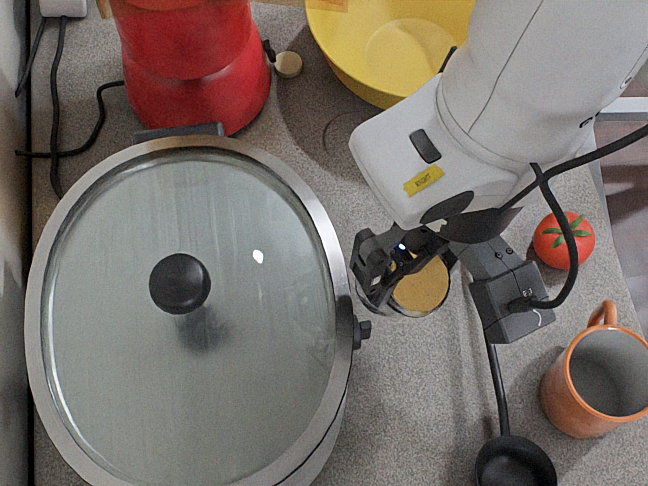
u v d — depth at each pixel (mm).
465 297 797
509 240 823
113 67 903
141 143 653
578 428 707
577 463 733
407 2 928
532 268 519
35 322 588
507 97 399
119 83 866
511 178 437
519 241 822
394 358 771
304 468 586
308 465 595
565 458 735
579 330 785
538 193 466
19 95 897
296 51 915
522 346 777
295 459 552
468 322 787
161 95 797
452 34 921
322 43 852
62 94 888
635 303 1603
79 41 917
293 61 900
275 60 864
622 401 743
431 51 914
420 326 784
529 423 748
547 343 779
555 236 780
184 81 785
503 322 506
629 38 356
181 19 699
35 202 834
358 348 720
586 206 840
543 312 518
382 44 917
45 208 831
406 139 445
